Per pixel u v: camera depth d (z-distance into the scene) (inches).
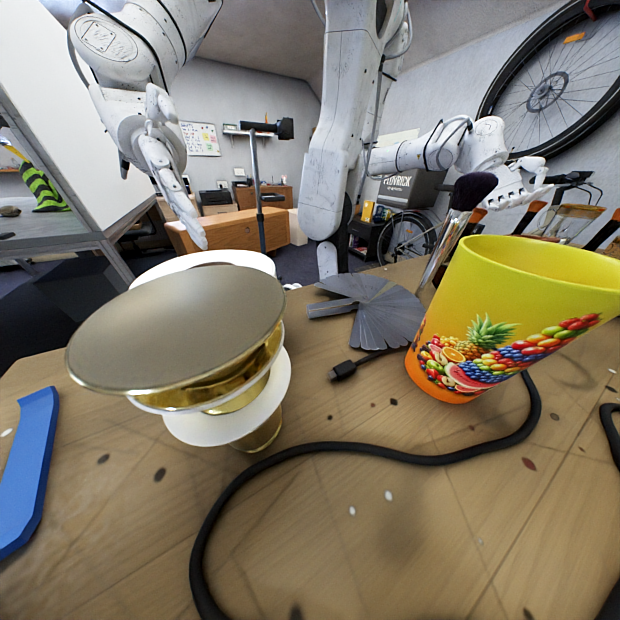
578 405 6.17
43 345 39.11
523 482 4.61
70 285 40.81
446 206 68.74
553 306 3.23
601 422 5.74
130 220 40.13
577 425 5.67
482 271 3.82
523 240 4.97
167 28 11.50
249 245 84.23
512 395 6.43
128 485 4.45
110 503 4.20
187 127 90.30
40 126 21.61
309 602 3.27
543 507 4.26
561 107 42.35
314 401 6.18
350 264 96.33
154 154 7.89
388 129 79.96
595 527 4.01
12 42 21.13
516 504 4.30
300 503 4.27
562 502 4.32
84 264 45.72
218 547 3.74
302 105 106.14
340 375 6.48
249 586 3.39
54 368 6.97
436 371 5.70
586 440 5.35
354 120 17.90
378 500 4.33
